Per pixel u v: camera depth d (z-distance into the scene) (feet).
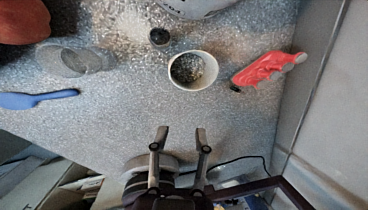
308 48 0.654
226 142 1.276
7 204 3.245
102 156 1.104
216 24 0.606
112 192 2.782
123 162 1.213
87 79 0.673
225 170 1.712
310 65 0.683
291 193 0.913
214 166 1.564
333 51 0.592
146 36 0.592
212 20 0.593
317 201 1.228
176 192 0.291
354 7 0.475
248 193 1.004
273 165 1.716
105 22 0.537
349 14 0.494
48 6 0.481
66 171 3.878
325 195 1.085
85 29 0.541
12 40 0.404
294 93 0.863
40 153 4.667
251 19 0.616
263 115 1.097
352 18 0.492
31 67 0.598
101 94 0.739
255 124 1.161
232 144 1.318
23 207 3.031
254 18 0.615
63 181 3.635
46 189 3.369
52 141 0.907
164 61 0.677
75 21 0.520
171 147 1.181
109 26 0.547
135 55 0.636
